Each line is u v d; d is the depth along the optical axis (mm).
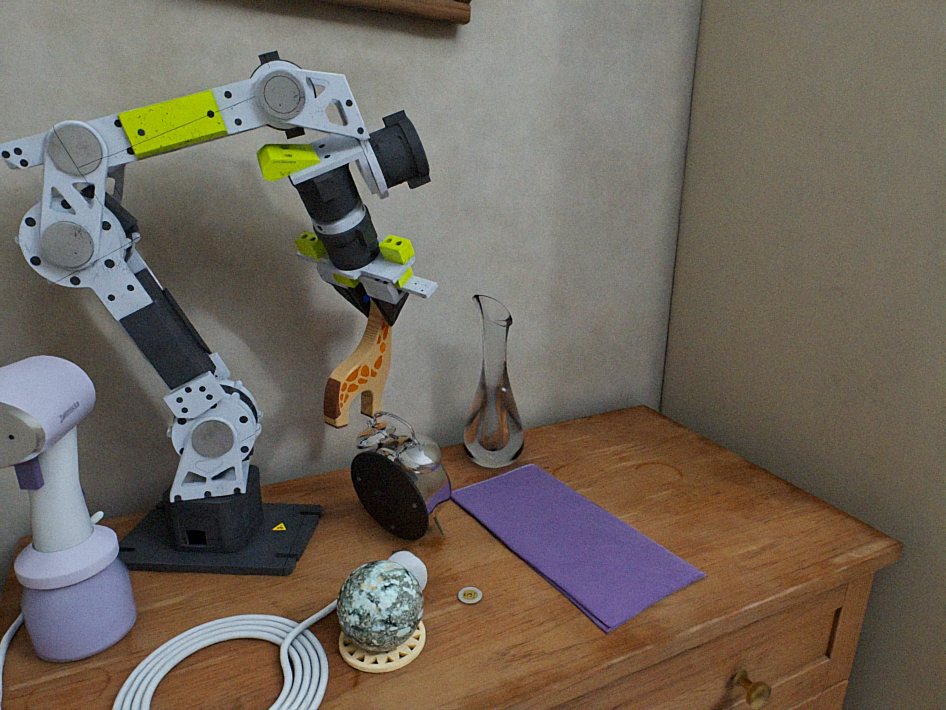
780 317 927
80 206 582
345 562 721
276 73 585
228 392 702
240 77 741
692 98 1015
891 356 791
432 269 916
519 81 887
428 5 777
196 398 664
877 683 874
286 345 858
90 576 573
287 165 619
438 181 880
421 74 827
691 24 977
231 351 829
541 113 915
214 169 758
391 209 864
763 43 886
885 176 765
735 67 933
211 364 710
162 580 692
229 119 596
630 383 1146
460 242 922
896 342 783
